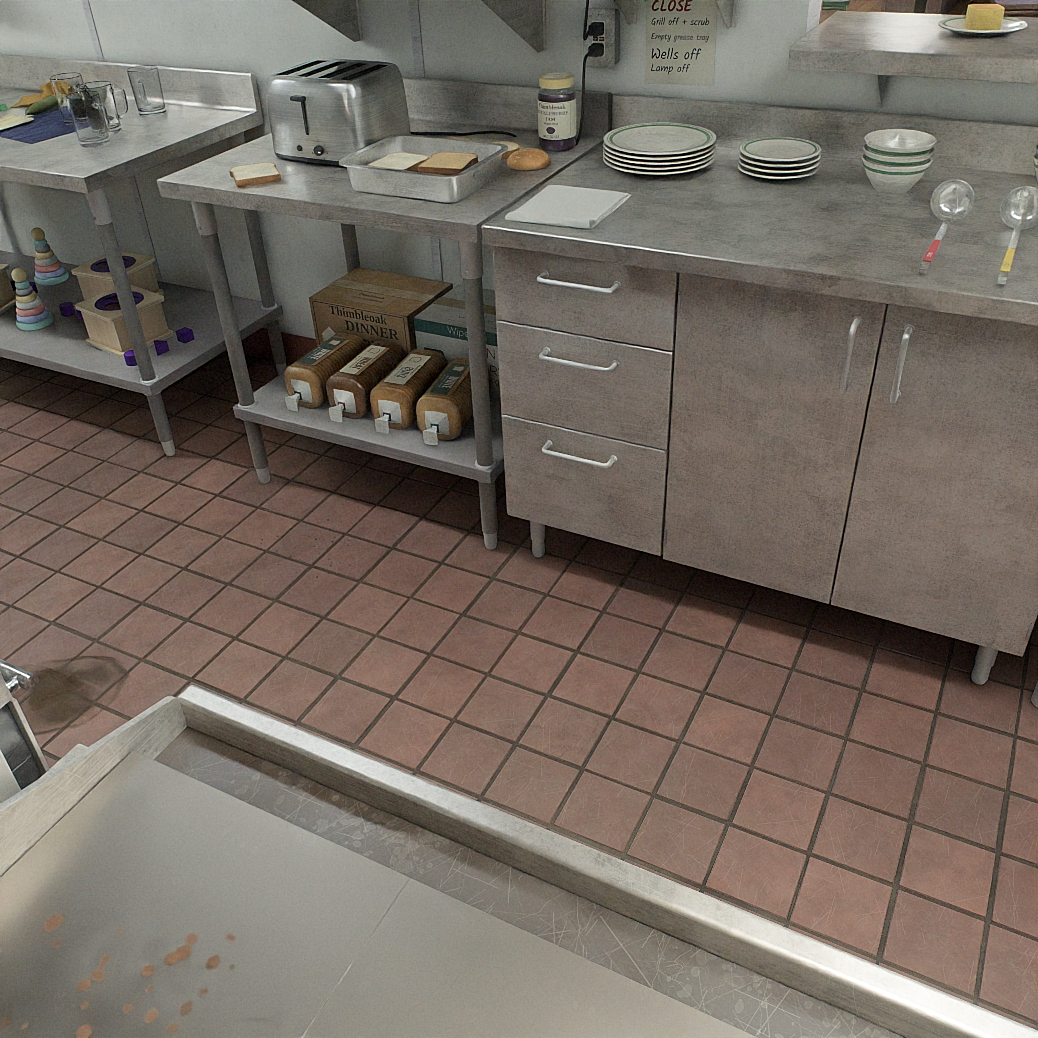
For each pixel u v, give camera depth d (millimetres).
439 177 2084
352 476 2935
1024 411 1727
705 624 2338
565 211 2048
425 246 2989
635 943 758
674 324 1962
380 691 2212
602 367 2050
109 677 2283
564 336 2095
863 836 1848
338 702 2188
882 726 2061
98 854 809
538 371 2177
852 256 1798
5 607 2509
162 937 746
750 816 1895
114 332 3028
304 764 893
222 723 925
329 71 2390
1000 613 1962
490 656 2284
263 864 794
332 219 2193
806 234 1896
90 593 2543
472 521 2718
